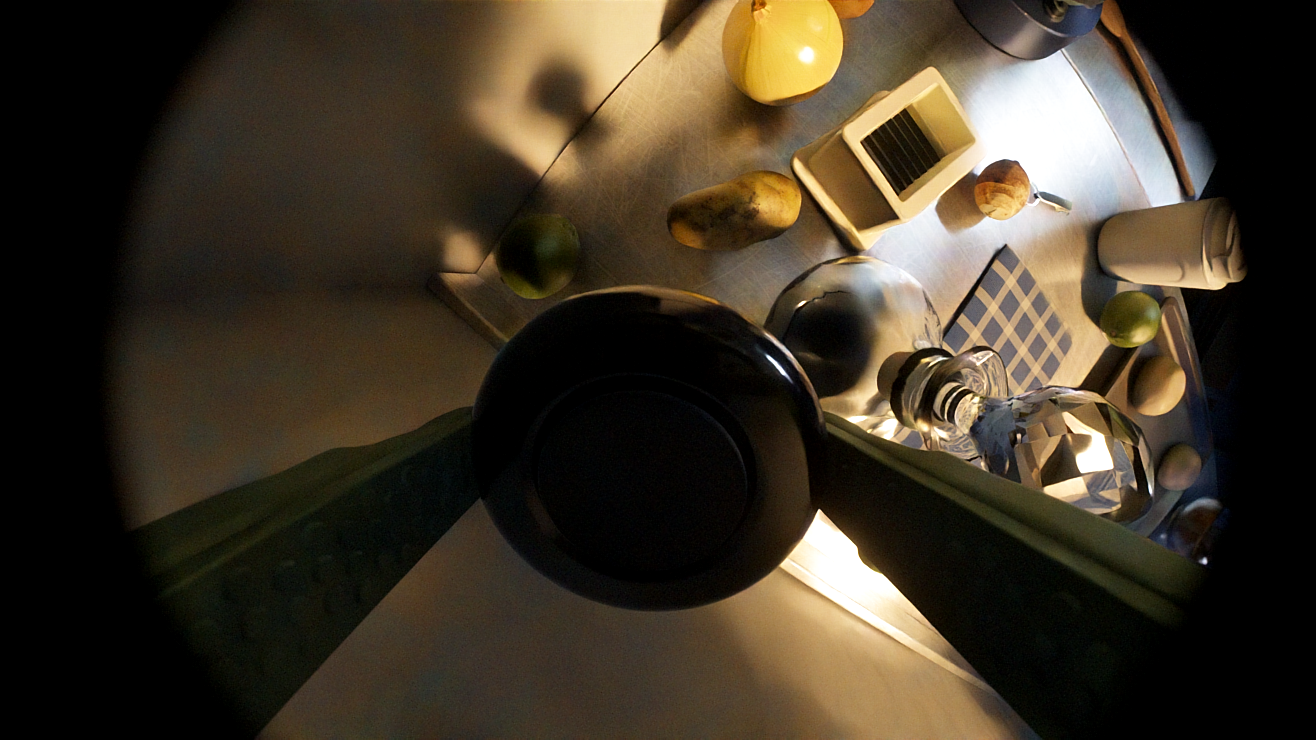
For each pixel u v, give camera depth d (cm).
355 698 5.2
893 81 22.8
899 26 21.4
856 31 22.0
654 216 26.8
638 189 26.4
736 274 27.6
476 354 22.0
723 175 25.8
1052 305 26.0
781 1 15.2
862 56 22.5
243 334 9.3
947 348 27.5
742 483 5.3
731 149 25.3
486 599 10.2
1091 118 21.2
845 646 23.0
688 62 23.6
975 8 19.0
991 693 33.5
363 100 9.9
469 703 7.0
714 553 5.8
